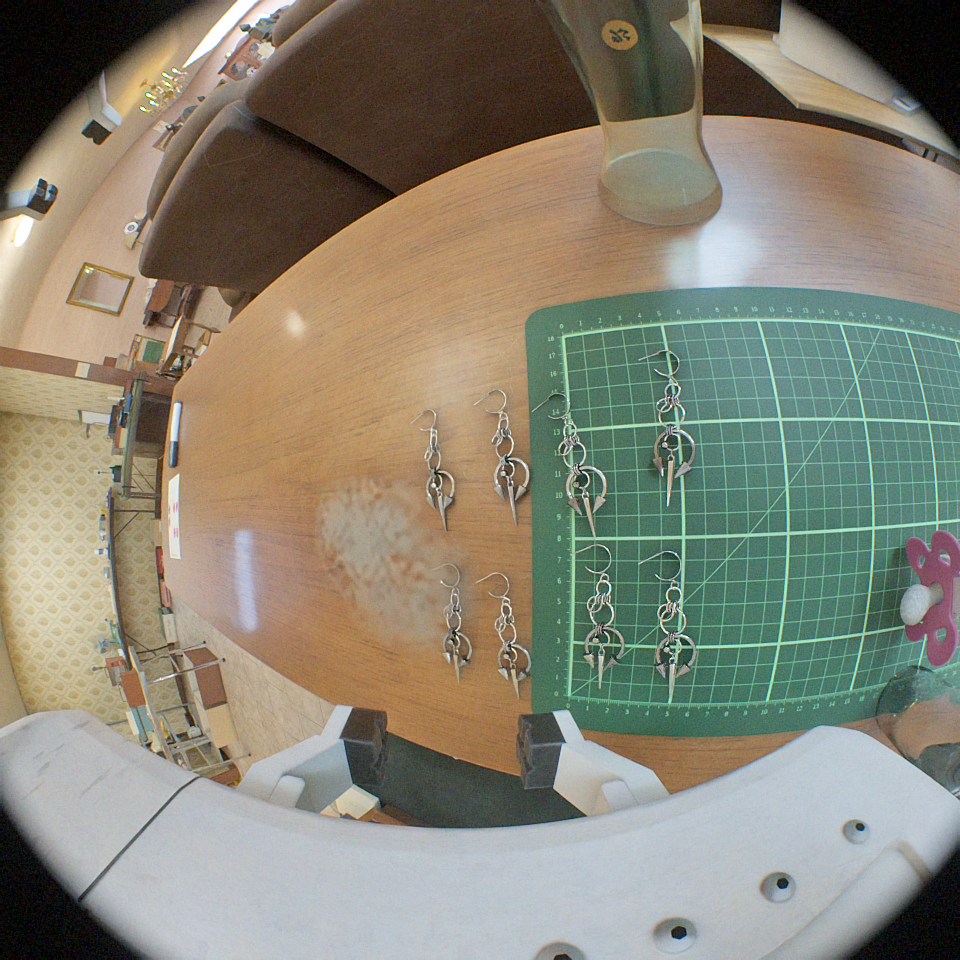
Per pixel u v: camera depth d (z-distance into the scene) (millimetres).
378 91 225
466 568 179
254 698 1716
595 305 151
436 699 186
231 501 313
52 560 1532
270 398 281
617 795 50
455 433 185
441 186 205
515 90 254
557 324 160
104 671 1894
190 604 406
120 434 1293
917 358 71
